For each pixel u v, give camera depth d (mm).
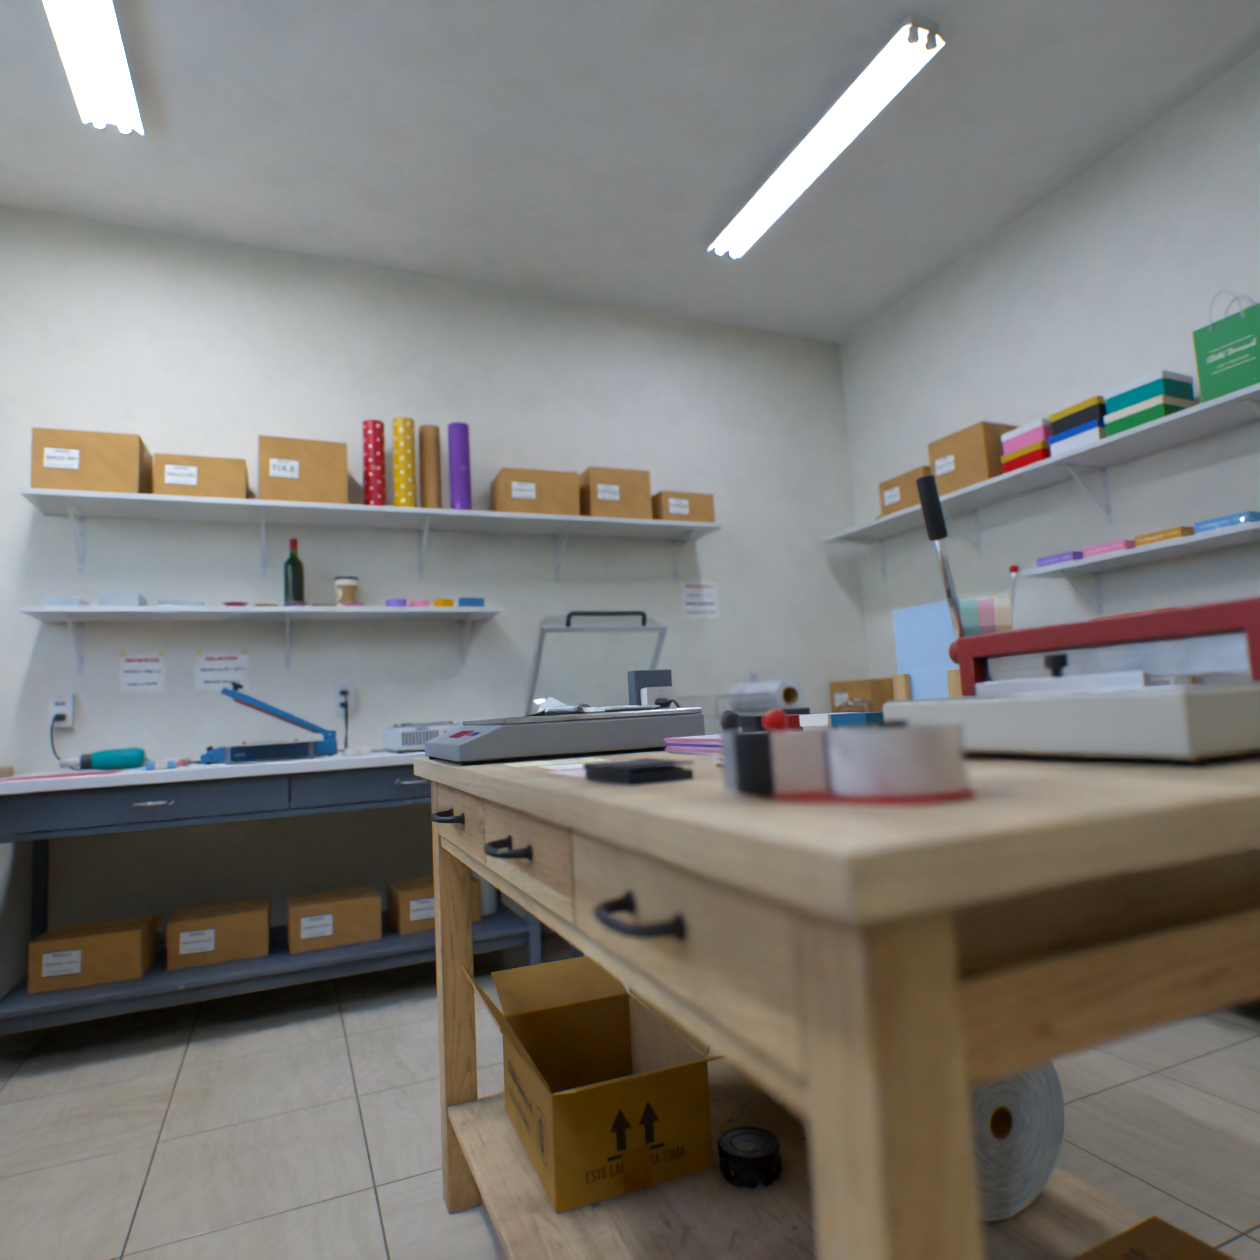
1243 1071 1947
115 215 3132
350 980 3018
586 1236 1158
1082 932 592
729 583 4119
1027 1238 1103
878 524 3911
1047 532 3359
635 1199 1239
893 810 524
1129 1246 929
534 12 2331
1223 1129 1701
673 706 1860
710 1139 1315
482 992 1480
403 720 3400
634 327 4068
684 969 621
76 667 2956
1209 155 2759
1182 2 2418
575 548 3802
